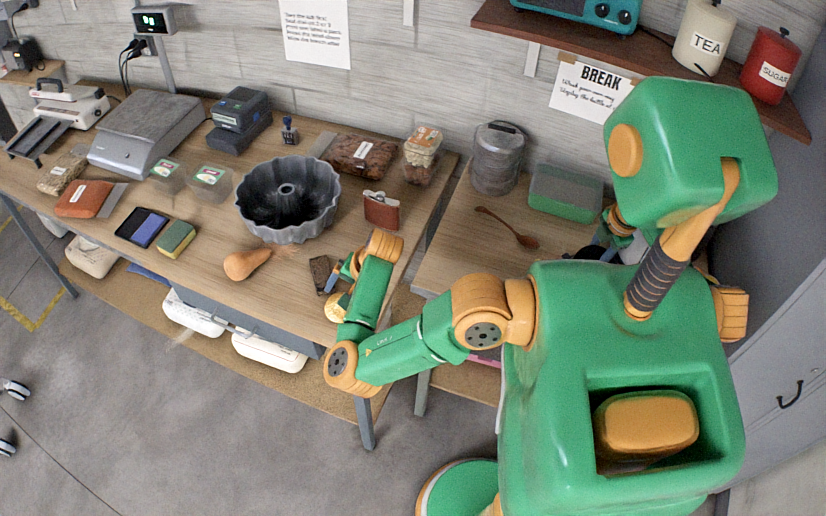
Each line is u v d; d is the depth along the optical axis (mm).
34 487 1429
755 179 327
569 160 1231
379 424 1754
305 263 1099
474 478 1454
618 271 542
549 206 1188
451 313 550
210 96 1558
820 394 824
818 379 794
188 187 1261
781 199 797
